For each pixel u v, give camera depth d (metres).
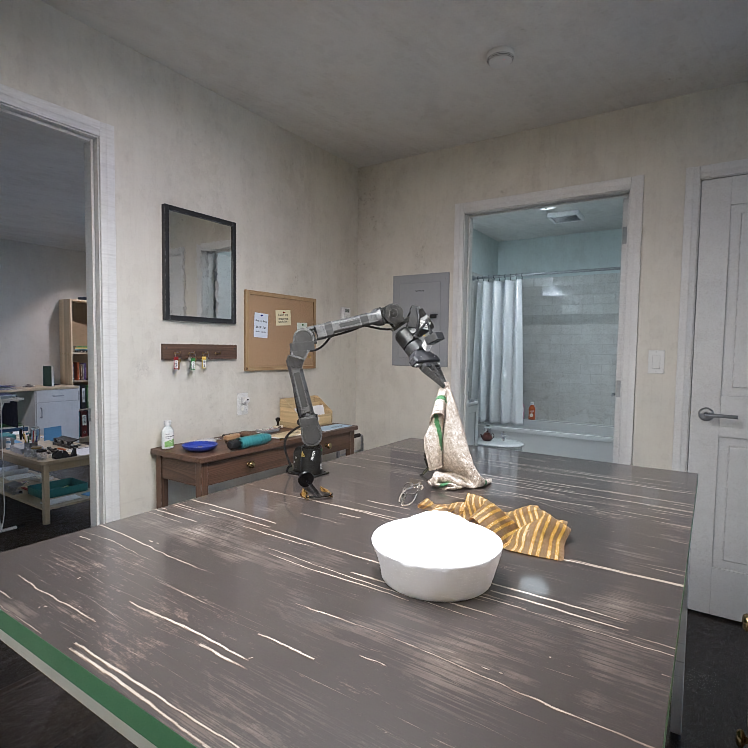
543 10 1.801
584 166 2.631
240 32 1.951
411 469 1.614
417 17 1.849
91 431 2.057
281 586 0.814
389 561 0.789
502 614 0.738
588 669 0.613
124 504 2.126
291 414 2.801
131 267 2.107
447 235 3.069
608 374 5.096
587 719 0.530
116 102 2.025
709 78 2.233
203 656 0.628
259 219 2.686
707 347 2.370
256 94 2.430
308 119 2.689
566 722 0.525
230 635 0.675
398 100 2.470
